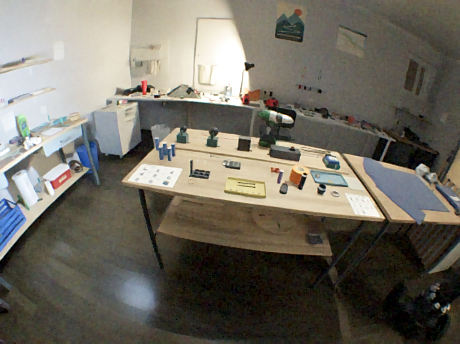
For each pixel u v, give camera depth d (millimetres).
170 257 1269
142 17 2242
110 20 1841
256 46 2402
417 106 2332
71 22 1256
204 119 3115
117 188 1837
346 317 911
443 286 539
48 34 1048
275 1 1986
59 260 1014
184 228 1076
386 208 746
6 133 939
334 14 1930
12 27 618
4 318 449
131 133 2368
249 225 1148
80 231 1291
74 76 1635
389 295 892
